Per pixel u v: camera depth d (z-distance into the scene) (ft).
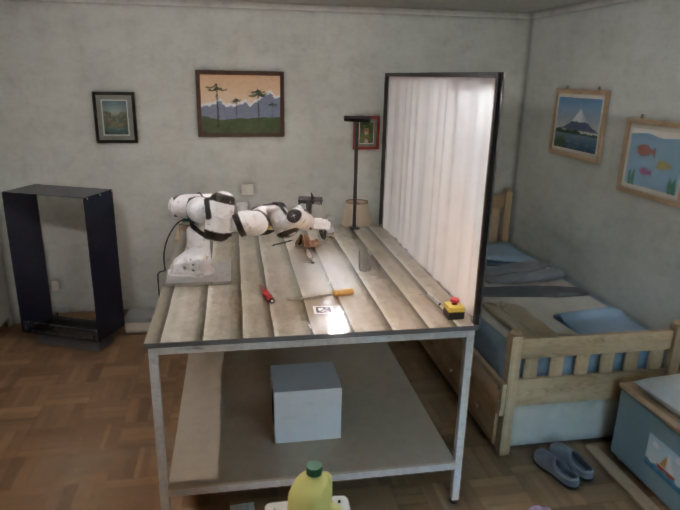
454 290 8.652
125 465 9.244
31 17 12.489
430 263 9.663
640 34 10.567
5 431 10.057
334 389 8.523
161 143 13.686
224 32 13.219
